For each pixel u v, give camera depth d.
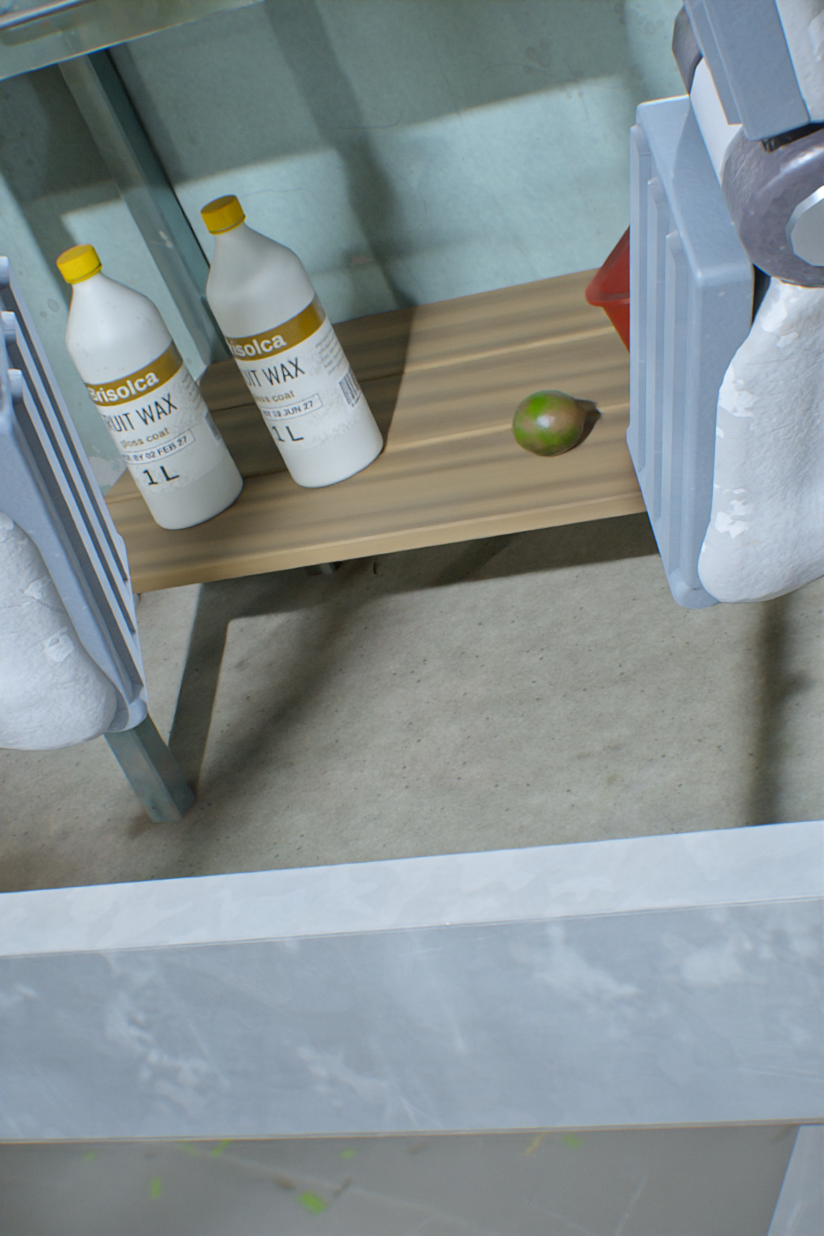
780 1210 0.552
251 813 2.196
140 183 2.320
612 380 2.030
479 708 2.194
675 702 2.078
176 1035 0.636
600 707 2.117
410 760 2.166
